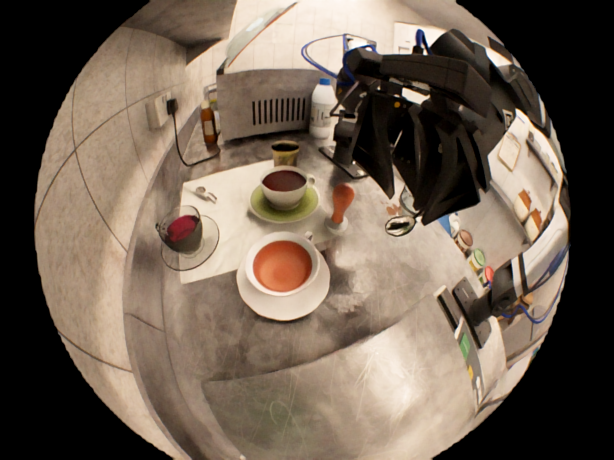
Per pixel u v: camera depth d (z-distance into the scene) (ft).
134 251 0.666
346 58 0.587
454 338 0.385
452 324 0.548
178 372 0.543
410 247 1.200
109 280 0.427
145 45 0.356
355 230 1.282
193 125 2.616
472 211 4.318
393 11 2.528
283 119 2.187
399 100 0.555
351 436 0.199
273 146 1.539
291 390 0.329
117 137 0.550
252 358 0.699
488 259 3.735
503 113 0.185
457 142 0.309
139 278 0.646
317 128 2.190
